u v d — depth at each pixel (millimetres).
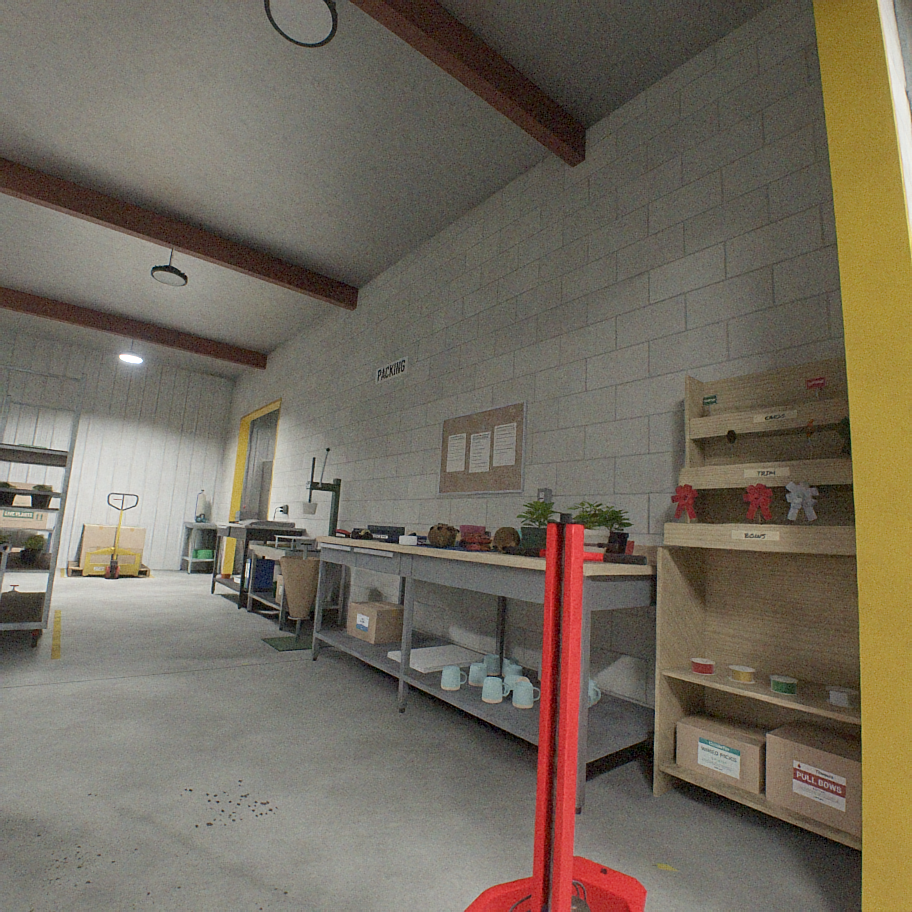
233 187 3969
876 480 1221
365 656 2975
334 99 3078
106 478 8208
